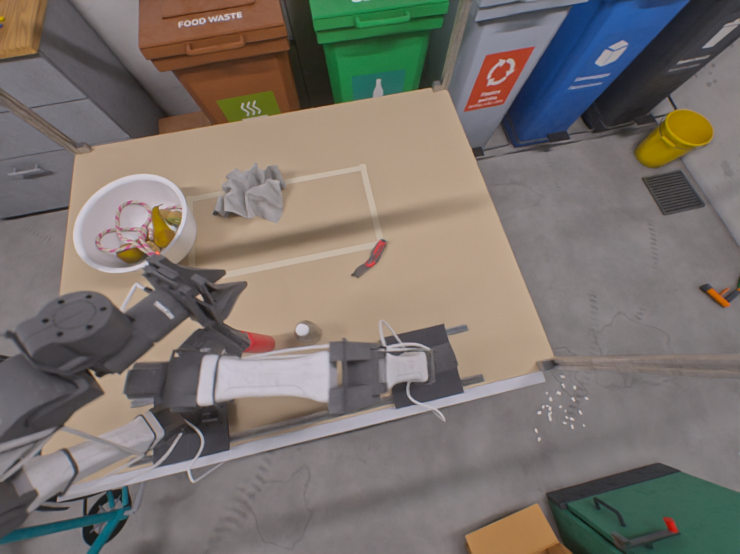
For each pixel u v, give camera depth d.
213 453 0.699
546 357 0.789
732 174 1.680
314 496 1.341
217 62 0.982
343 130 1.029
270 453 1.396
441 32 1.343
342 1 0.937
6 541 0.810
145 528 1.307
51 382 0.286
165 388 0.368
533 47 1.215
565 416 1.438
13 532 0.826
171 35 0.892
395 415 0.749
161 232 0.833
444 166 0.981
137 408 0.754
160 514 1.323
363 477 1.364
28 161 1.408
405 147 1.006
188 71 0.999
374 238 0.900
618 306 1.608
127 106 1.433
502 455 1.389
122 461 0.717
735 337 1.554
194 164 0.987
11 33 1.001
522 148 1.939
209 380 0.362
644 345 1.543
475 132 1.672
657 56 1.481
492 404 1.458
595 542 1.056
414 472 1.369
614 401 1.460
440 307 0.833
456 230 0.907
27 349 0.246
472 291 0.847
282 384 0.353
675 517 1.020
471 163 0.984
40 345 0.246
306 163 0.987
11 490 0.374
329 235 0.904
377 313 0.828
